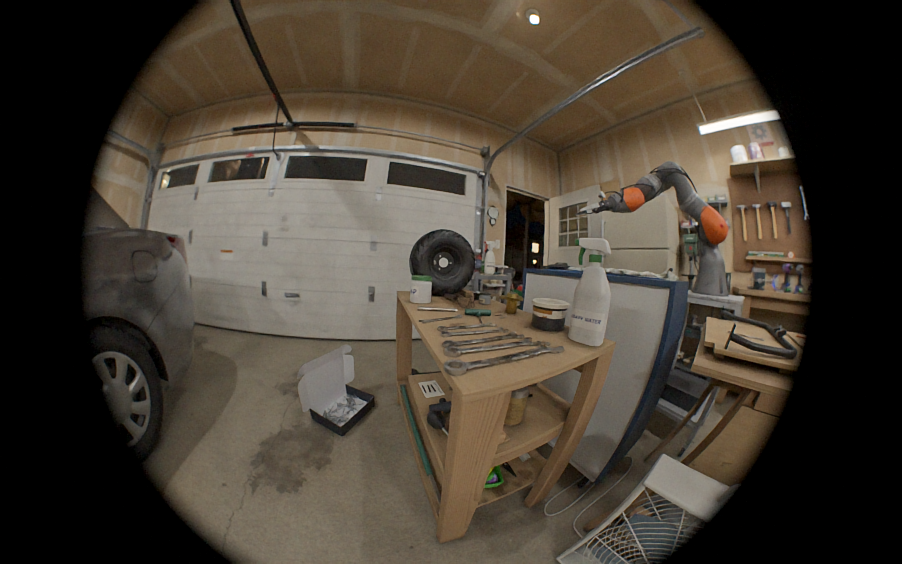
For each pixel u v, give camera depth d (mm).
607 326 548
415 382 633
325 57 1162
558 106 1185
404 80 1696
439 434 398
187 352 509
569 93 1559
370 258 2013
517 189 2690
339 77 1502
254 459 392
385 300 2088
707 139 711
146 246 283
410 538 284
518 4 662
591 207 789
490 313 669
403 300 849
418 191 2138
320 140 1761
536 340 447
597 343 379
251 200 1507
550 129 2350
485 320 619
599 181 2232
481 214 2466
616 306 525
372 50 1208
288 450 532
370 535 269
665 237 1039
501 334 492
